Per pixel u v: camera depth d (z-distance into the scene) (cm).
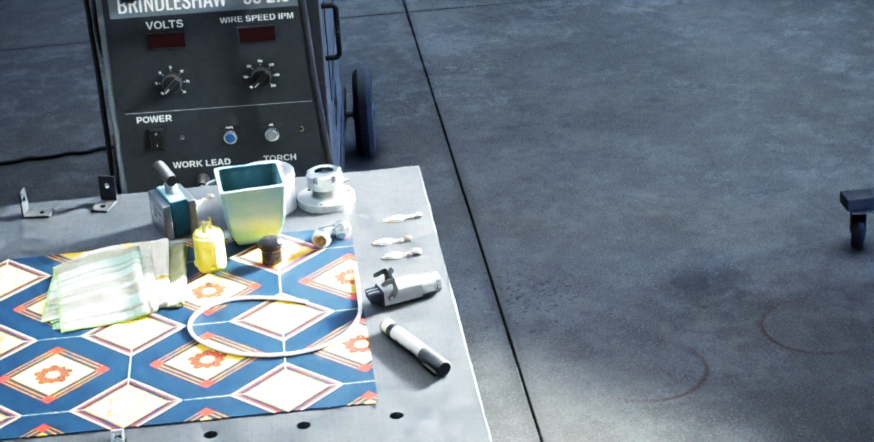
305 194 242.8
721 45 554.0
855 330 377.0
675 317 387.6
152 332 209.4
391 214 237.6
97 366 202.3
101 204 245.7
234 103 372.3
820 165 461.1
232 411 191.1
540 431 347.0
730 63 538.1
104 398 195.3
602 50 555.7
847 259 408.9
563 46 561.3
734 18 578.4
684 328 382.7
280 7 363.8
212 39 366.1
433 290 214.0
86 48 589.1
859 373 359.9
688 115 499.6
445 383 194.5
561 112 507.4
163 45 365.8
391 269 212.1
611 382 363.0
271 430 187.3
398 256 224.6
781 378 360.1
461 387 193.5
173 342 206.7
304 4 356.7
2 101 545.2
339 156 418.1
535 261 417.9
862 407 347.4
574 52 555.4
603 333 382.8
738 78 525.4
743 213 436.1
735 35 562.3
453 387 193.6
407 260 224.1
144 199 247.3
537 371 369.1
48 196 472.0
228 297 216.9
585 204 446.7
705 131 487.7
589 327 385.7
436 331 205.9
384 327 205.0
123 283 217.8
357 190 245.8
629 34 568.8
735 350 372.2
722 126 490.4
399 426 186.6
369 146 473.6
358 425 187.3
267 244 223.2
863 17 572.7
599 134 490.0
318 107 366.4
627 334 381.7
